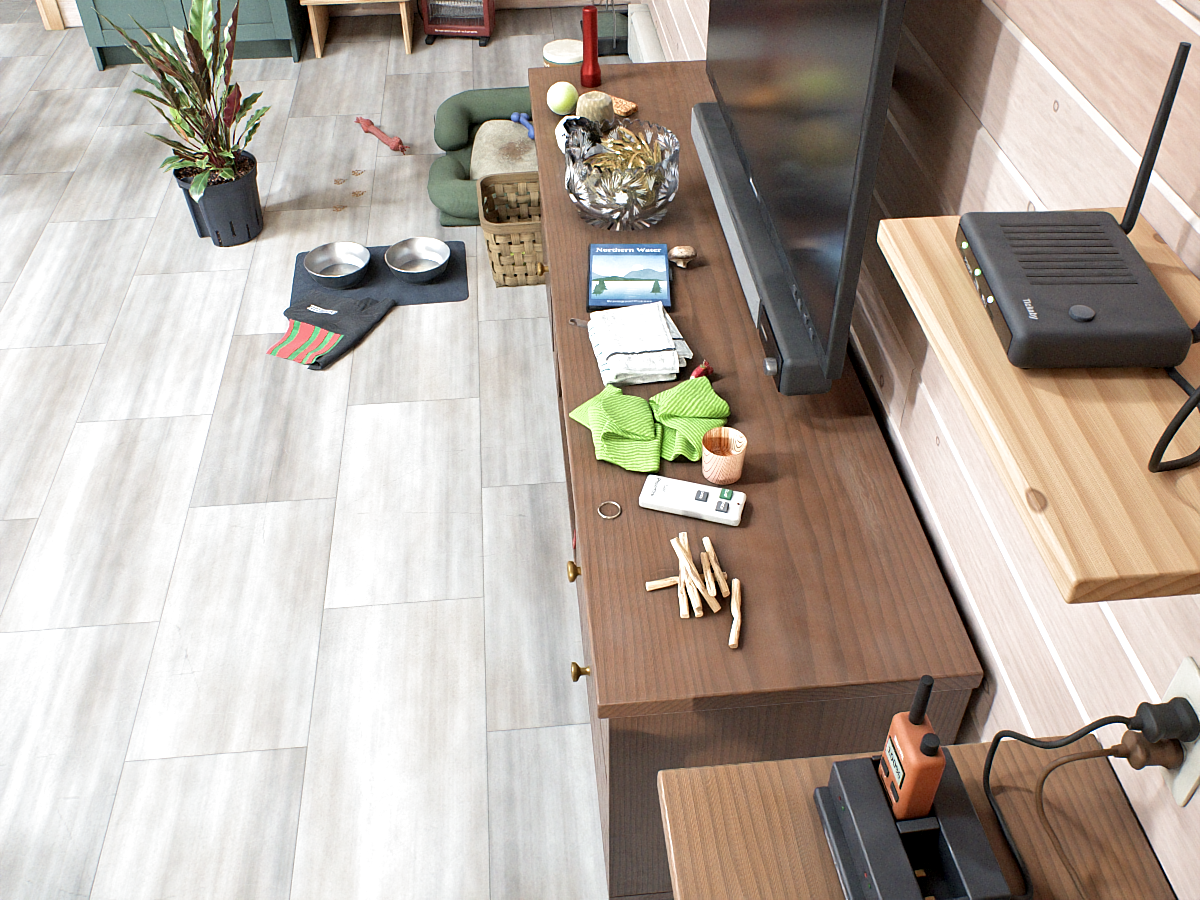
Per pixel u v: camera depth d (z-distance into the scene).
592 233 2.009
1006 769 1.047
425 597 2.177
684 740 1.342
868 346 1.705
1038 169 1.121
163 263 3.071
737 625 1.328
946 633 1.332
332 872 1.759
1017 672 1.249
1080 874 0.971
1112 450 0.720
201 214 3.115
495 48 4.146
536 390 2.649
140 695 2.010
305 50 4.143
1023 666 1.232
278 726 1.960
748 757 1.379
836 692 1.286
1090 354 0.760
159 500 2.381
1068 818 1.010
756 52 1.742
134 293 2.963
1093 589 0.644
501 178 3.023
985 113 1.236
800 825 1.006
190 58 2.777
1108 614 1.046
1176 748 0.921
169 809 1.842
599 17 4.185
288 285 2.987
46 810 1.842
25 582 2.212
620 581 1.395
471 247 3.122
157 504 2.372
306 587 2.197
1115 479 0.700
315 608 2.158
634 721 1.307
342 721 1.966
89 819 1.829
